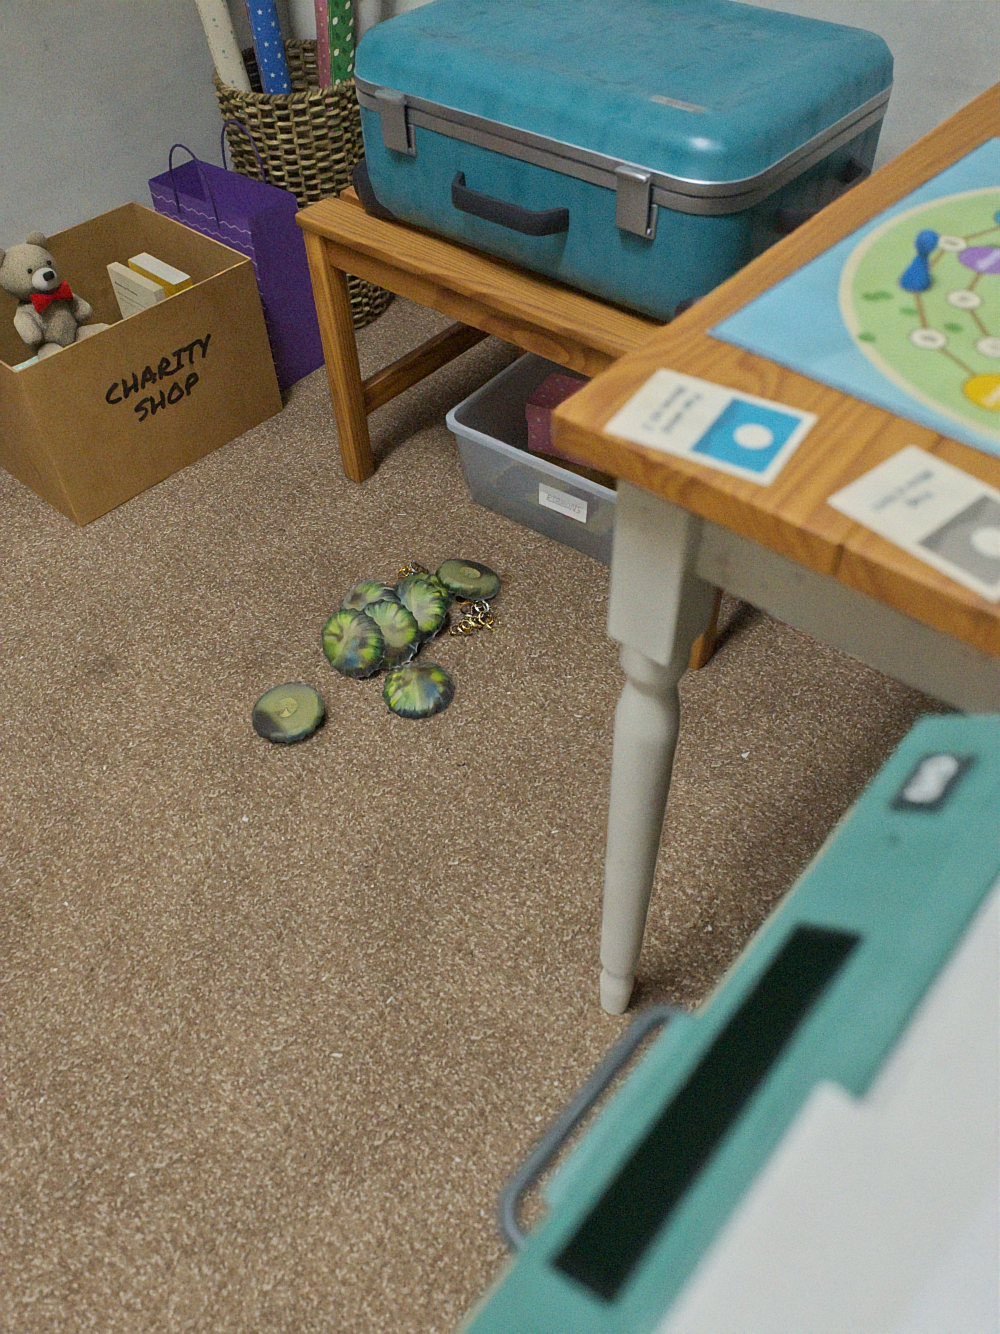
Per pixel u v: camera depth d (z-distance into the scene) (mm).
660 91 1063
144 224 1768
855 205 697
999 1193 247
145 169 1825
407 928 1156
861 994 291
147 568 1556
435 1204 970
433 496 1646
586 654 1416
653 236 1074
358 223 1351
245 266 1608
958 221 673
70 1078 1058
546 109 1079
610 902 920
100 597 1518
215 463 1719
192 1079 1054
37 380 1448
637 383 569
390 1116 1024
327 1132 1016
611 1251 261
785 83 1056
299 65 1829
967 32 1216
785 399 555
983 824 326
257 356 1711
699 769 1285
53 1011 1106
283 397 1837
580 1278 259
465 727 1339
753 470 516
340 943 1147
